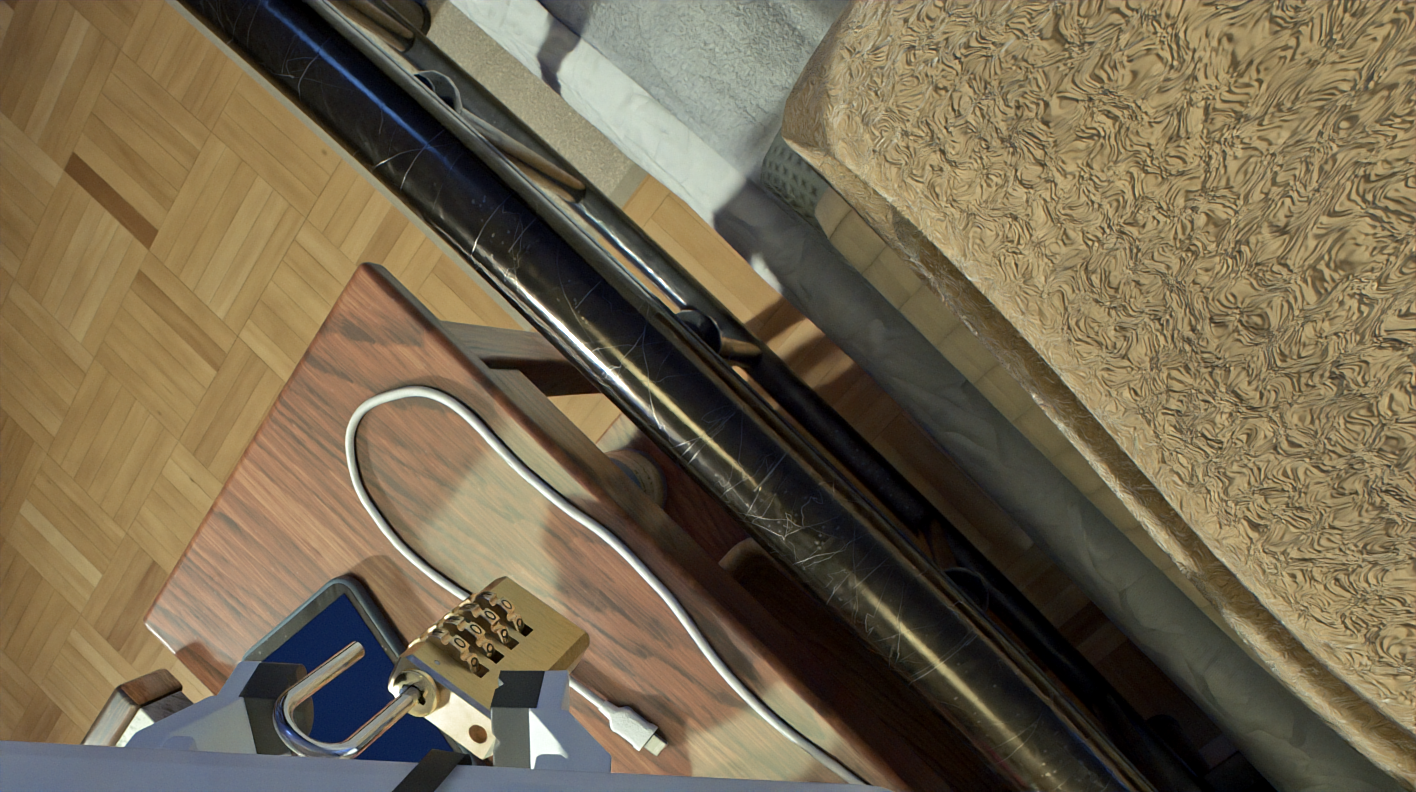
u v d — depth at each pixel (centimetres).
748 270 95.8
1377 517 28.5
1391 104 25.6
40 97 117.9
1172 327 28.1
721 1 43.5
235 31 34.0
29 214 124.0
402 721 41.8
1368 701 30.4
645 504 43.7
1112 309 28.4
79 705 148.9
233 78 108.3
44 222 123.5
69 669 147.2
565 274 32.6
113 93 114.2
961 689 32.1
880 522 32.4
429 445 38.3
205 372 122.1
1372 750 33.5
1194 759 83.7
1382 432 27.9
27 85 118.0
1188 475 29.5
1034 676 32.0
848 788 15.9
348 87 33.0
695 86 45.5
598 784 16.5
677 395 32.4
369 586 41.3
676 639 37.1
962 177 28.6
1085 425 33.2
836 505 32.1
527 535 37.9
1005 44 27.5
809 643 78.9
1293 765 47.6
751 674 36.5
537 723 19.8
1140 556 46.1
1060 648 68.2
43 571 142.7
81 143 117.9
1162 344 28.4
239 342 119.0
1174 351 28.4
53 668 148.3
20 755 18.8
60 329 128.0
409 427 38.3
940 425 49.4
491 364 42.4
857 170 30.5
